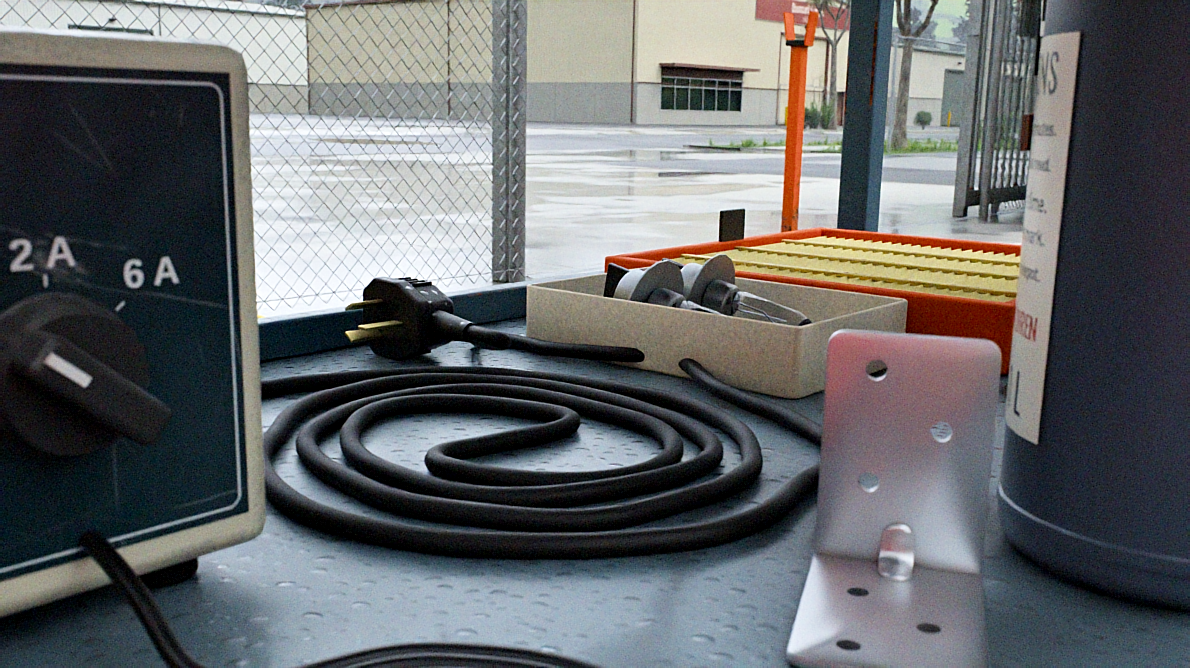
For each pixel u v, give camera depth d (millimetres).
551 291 525
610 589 269
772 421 419
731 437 397
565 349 508
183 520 251
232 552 286
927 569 276
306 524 306
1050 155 271
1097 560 267
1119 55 250
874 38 829
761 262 664
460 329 484
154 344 240
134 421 214
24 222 216
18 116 212
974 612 252
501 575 275
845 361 273
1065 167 265
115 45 226
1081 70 260
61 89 218
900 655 231
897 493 275
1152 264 250
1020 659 238
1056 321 271
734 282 565
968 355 264
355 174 10387
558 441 388
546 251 5000
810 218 6881
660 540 288
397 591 265
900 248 745
